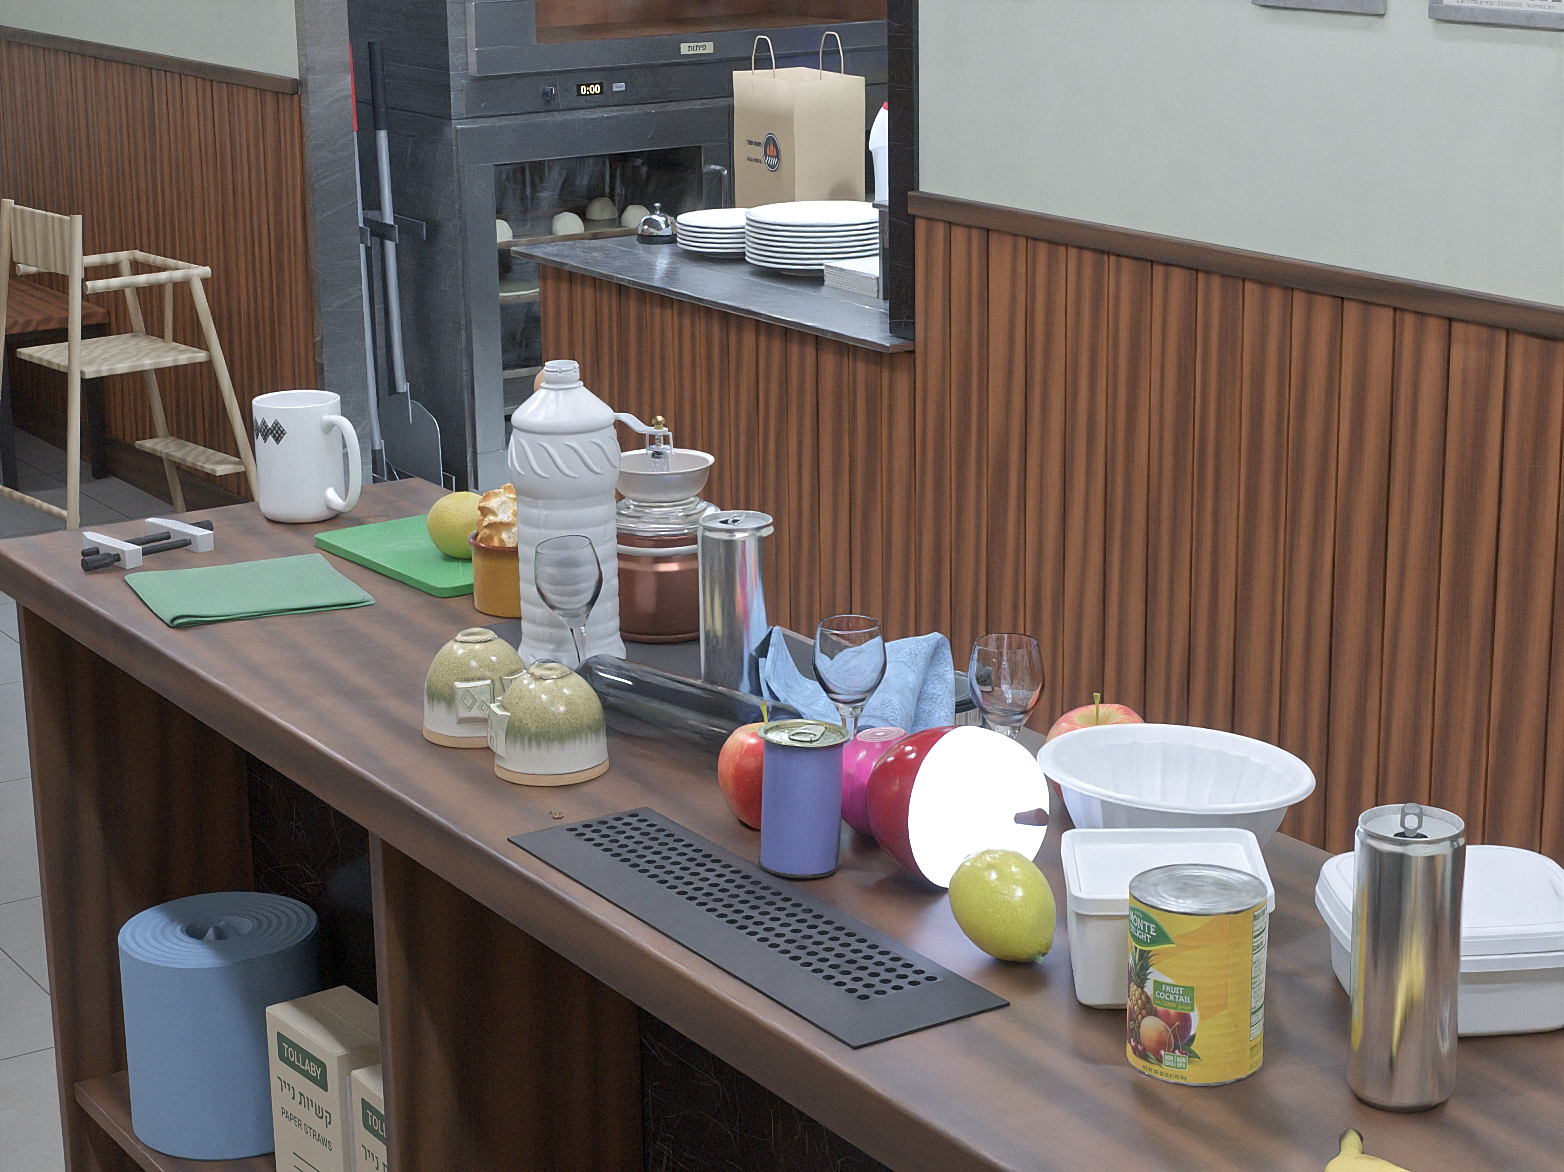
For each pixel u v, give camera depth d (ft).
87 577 8.916
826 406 16.024
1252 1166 5.039
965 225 14.702
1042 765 6.309
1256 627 13.324
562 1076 7.695
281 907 9.518
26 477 25.741
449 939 7.419
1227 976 5.299
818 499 16.245
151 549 9.093
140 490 25.195
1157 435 13.699
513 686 7.044
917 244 15.072
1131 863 5.831
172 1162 9.232
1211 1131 5.171
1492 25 11.631
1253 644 13.360
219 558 9.108
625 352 17.790
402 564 8.872
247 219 22.360
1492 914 5.515
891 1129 5.334
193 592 8.681
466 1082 7.537
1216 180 13.138
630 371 17.775
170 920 9.422
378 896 7.316
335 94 21.269
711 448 17.117
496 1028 7.552
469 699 7.240
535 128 22.143
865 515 15.866
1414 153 12.094
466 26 21.767
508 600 8.387
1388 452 12.442
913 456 15.400
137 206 24.264
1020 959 5.875
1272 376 12.974
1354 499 12.653
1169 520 13.722
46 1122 13.309
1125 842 5.943
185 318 23.746
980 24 14.407
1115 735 6.572
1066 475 14.324
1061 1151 5.106
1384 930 5.137
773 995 5.758
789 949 5.900
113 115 24.421
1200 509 13.522
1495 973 5.472
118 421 25.435
